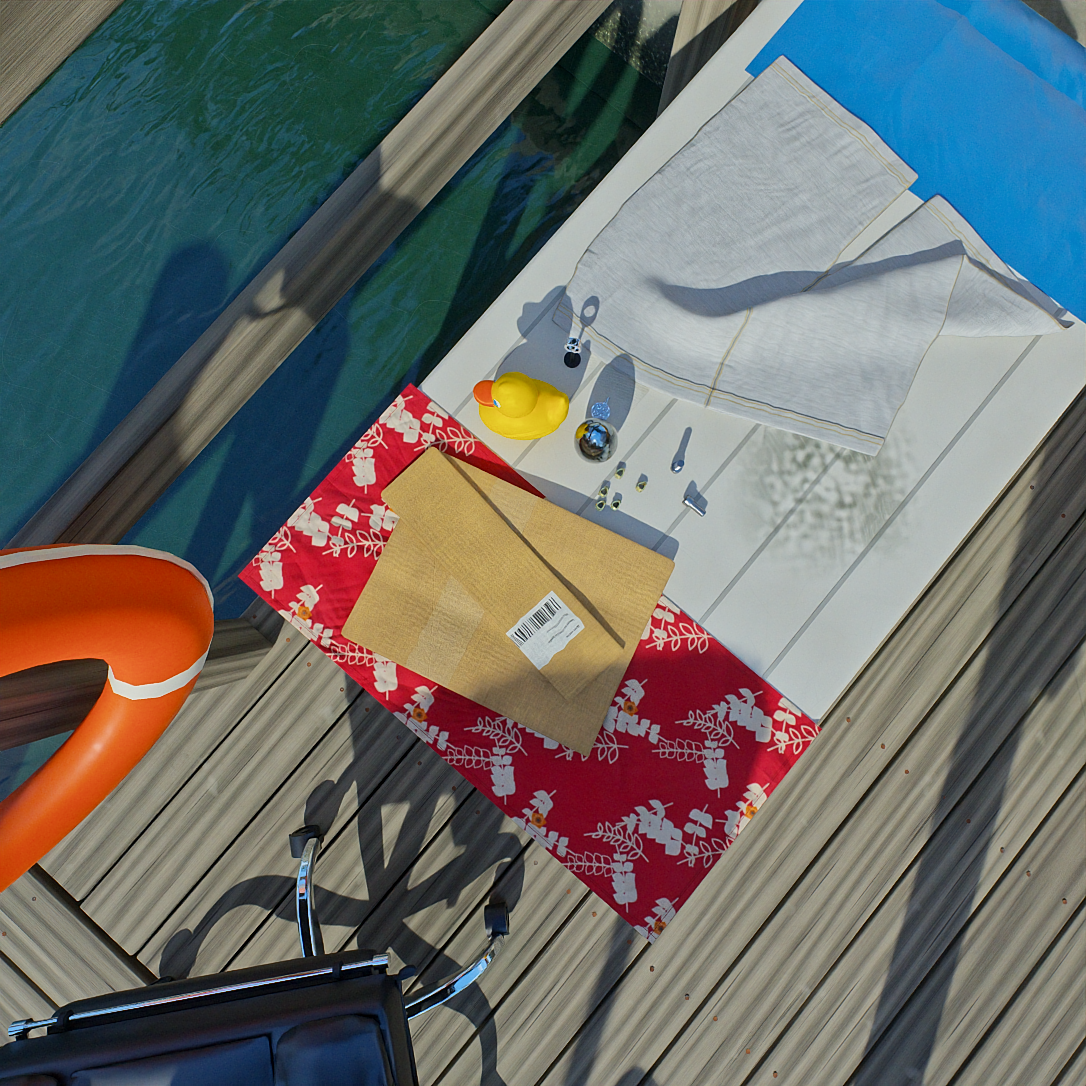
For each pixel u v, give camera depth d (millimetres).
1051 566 1170
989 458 622
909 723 1145
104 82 1874
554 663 592
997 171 648
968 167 649
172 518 1751
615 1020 1099
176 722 1149
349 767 1141
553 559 603
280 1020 669
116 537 695
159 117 1863
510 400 542
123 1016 730
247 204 1836
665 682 601
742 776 593
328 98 1867
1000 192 646
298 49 1882
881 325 613
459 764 595
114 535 690
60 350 1797
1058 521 1179
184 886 1122
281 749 1143
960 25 660
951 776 1135
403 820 1132
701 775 593
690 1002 1102
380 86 1870
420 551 607
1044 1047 1093
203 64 1878
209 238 1827
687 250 637
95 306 1809
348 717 1149
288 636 1163
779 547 614
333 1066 629
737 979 1104
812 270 634
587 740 583
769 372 624
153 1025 691
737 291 633
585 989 1104
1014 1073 1089
